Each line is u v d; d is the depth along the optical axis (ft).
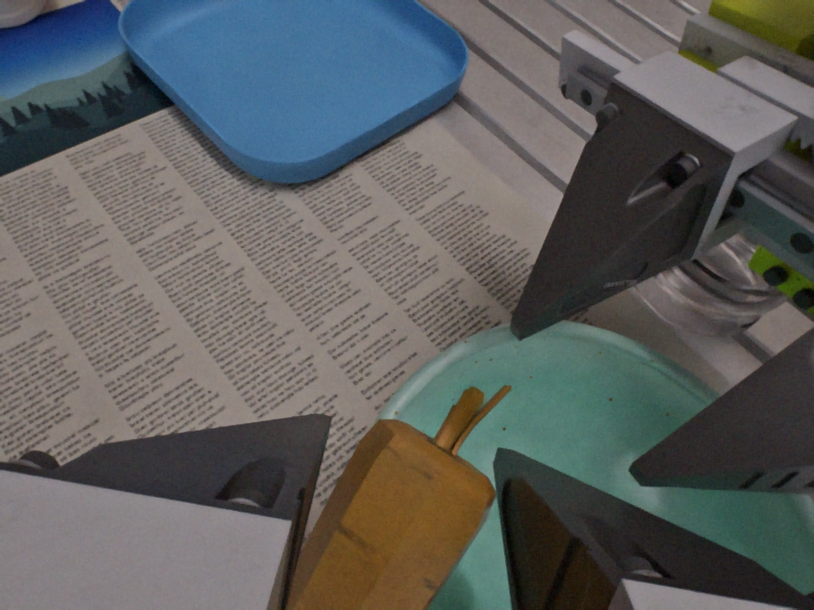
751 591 0.243
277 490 0.267
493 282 0.946
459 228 0.997
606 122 0.495
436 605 0.634
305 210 0.982
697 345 0.925
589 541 0.265
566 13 1.401
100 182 0.966
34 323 0.823
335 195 1.006
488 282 0.945
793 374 0.352
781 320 0.970
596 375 0.694
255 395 0.802
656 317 0.944
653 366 0.641
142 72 1.115
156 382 0.797
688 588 0.233
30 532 0.183
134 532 0.191
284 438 0.339
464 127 1.133
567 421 0.729
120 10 1.205
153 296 0.865
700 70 0.486
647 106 0.477
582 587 0.254
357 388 0.824
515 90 1.209
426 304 0.910
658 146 0.457
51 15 1.173
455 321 0.899
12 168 0.961
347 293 0.905
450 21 1.313
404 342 0.870
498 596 0.673
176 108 1.074
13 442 0.736
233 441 0.312
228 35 1.191
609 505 0.333
